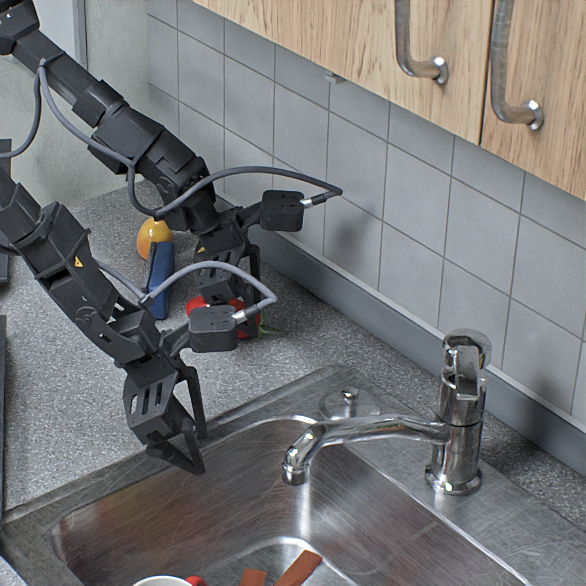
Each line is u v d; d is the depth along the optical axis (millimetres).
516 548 1485
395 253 1730
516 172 1523
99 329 1488
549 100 1022
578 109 1003
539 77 1022
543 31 1005
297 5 1215
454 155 1592
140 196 2099
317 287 1868
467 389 1397
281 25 1242
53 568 1471
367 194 1737
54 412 1686
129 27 2066
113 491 1571
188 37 1935
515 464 1598
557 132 1025
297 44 1233
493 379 1647
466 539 1504
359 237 1777
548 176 1046
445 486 1552
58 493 1563
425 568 1571
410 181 1666
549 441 1604
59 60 1705
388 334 1779
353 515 1651
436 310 1703
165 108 2039
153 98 2056
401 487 1570
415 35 1111
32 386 1728
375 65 1160
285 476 1404
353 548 1667
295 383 1719
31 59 1696
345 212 1783
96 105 1680
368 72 1170
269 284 1903
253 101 1863
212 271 1729
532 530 1507
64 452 1626
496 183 1553
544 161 1045
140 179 2178
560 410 1585
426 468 1578
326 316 1841
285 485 1712
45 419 1676
